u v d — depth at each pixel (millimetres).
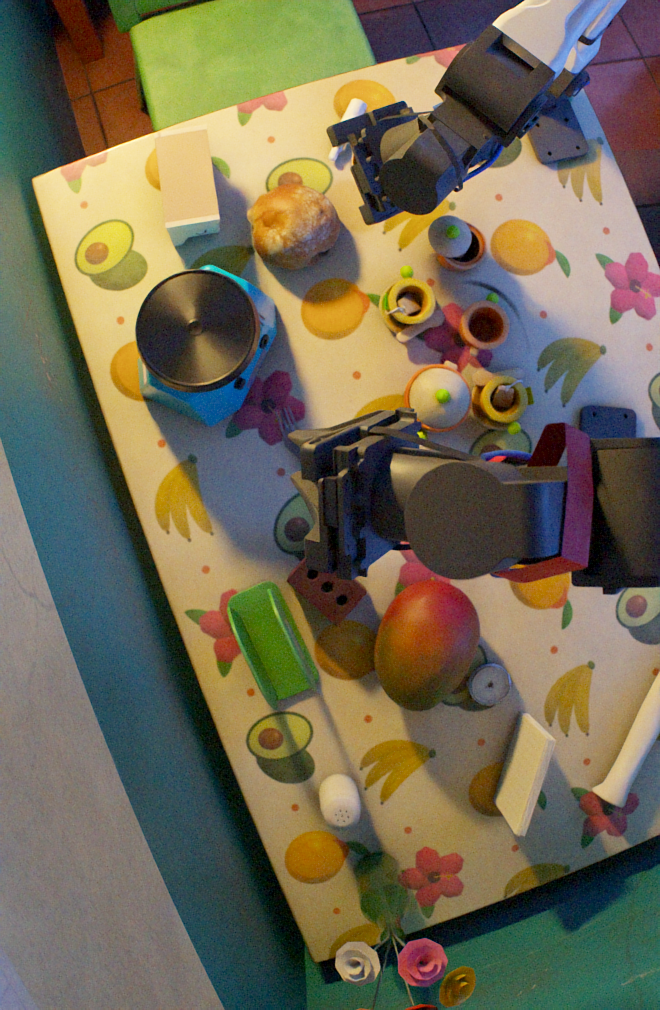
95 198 957
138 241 962
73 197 956
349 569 506
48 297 938
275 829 995
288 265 941
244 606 976
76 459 845
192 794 847
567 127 966
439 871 1005
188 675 1055
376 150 752
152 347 844
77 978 408
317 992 1013
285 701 989
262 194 934
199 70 1268
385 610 990
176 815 755
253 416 975
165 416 971
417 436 558
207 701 986
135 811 639
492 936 1021
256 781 991
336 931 1003
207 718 1079
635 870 1050
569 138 967
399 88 967
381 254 974
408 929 1007
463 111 659
